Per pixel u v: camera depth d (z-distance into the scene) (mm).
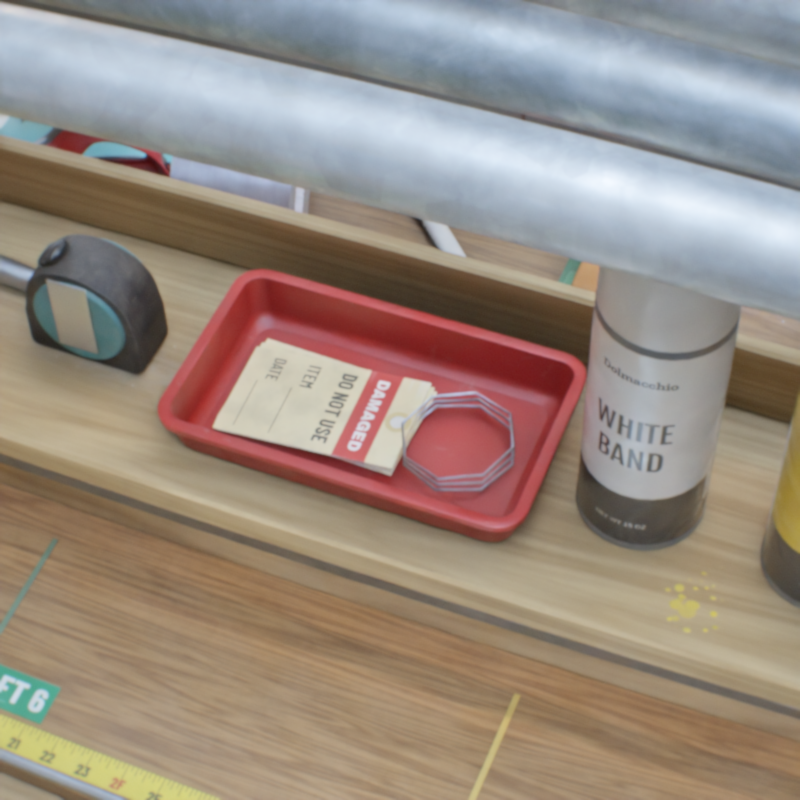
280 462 901
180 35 959
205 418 955
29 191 1050
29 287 954
